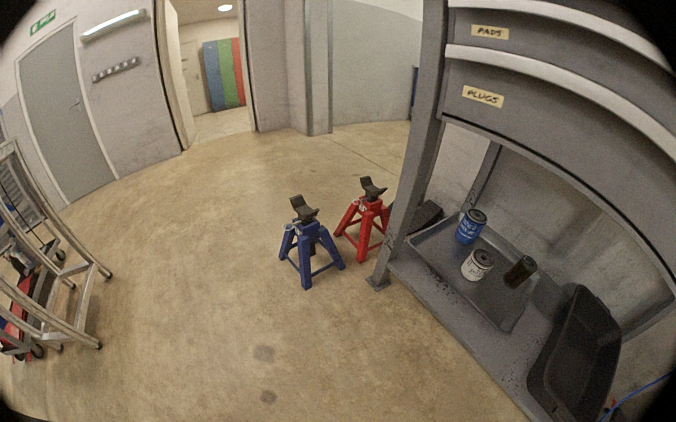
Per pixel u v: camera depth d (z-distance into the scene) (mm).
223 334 546
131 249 794
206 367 450
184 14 1696
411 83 2233
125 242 829
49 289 470
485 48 151
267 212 1014
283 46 1518
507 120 185
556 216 448
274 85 1793
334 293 680
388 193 1142
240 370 461
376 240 869
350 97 2044
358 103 2142
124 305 557
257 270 749
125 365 373
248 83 1745
